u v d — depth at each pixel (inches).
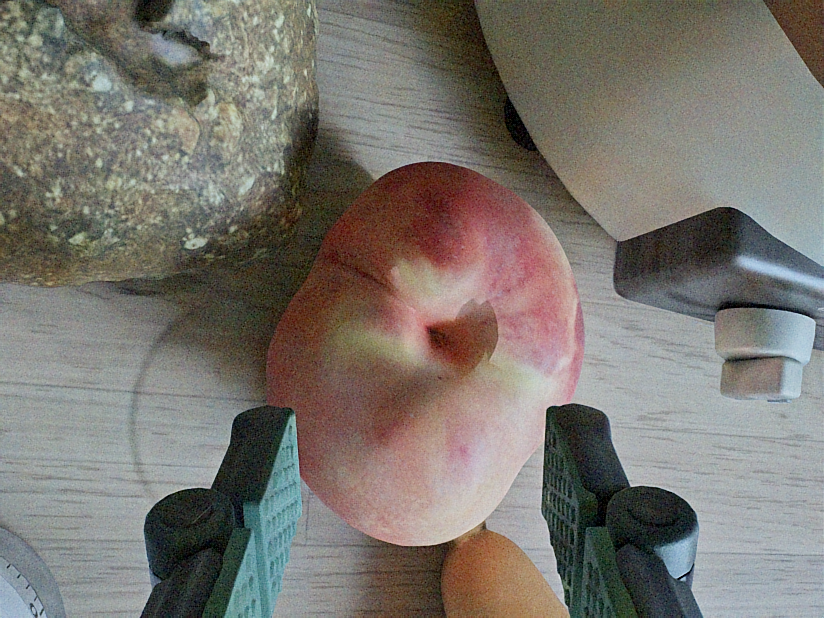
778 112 7.37
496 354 8.13
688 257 9.33
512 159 11.71
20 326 9.54
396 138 11.18
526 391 8.20
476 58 11.66
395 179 8.59
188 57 7.75
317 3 10.99
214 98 7.80
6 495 9.35
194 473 10.00
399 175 8.63
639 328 12.13
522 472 11.35
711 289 9.59
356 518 8.31
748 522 12.44
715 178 8.60
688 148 8.52
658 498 5.70
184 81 7.73
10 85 6.82
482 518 8.57
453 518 8.17
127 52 7.38
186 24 7.41
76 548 9.53
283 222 8.97
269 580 6.11
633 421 11.97
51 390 9.58
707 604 12.10
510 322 8.07
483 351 8.18
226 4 7.64
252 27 7.95
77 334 9.72
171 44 7.61
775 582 12.50
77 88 7.04
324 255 8.89
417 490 7.86
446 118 11.44
